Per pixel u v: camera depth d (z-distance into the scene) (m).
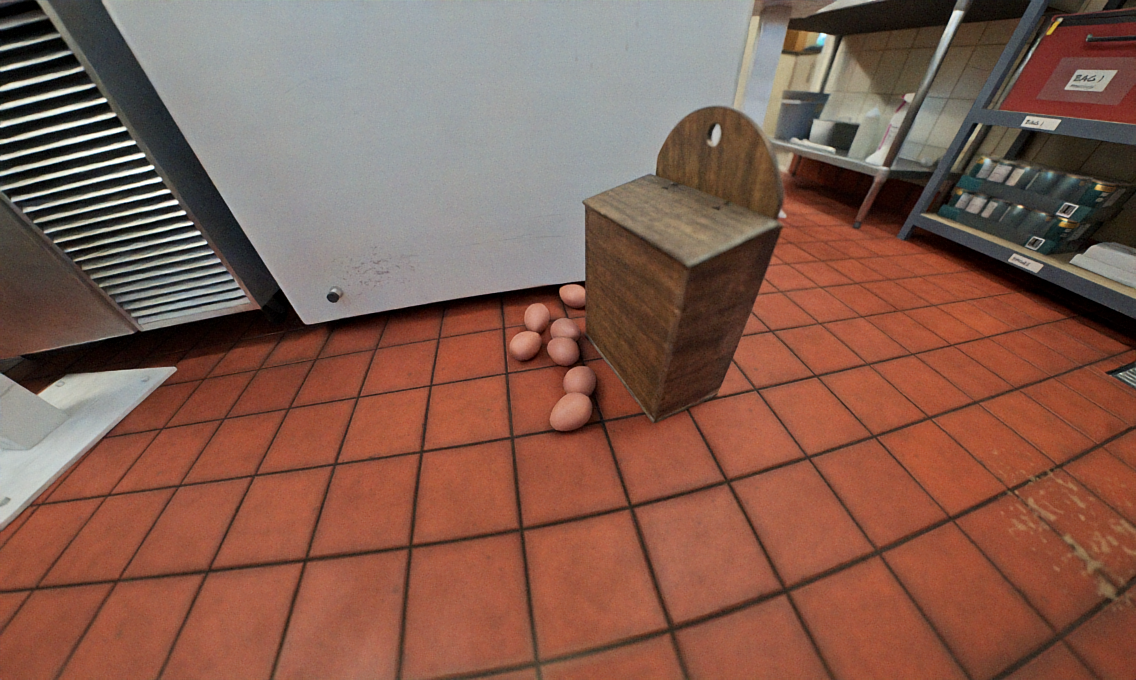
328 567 0.386
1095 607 0.288
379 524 0.433
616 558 0.397
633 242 0.442
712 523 0.423
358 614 0.347
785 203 1.540
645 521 0.431
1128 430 0.464
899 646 0.295
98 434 0.540
